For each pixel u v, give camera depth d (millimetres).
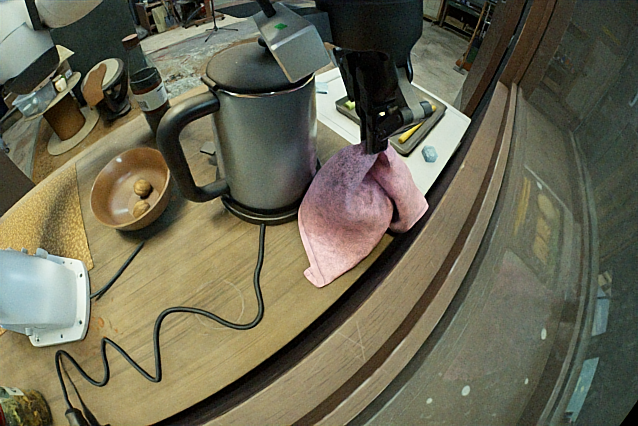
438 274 166
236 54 230
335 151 444
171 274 294
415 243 194
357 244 289
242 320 261
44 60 203
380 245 326
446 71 2694
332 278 288
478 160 261
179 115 198
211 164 422
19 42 150
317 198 284
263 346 240
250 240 333
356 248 291
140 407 160
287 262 313
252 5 4503
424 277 173
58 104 1552
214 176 405
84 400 138
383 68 134
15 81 175
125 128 492
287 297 282
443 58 3017
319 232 311
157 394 180
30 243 281
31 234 294
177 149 219
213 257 314
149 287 277
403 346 116
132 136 473
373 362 122
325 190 270
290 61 109
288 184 299
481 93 1266
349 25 117
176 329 245
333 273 288
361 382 106
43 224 313
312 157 306
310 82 224
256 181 284
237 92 201
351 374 127
